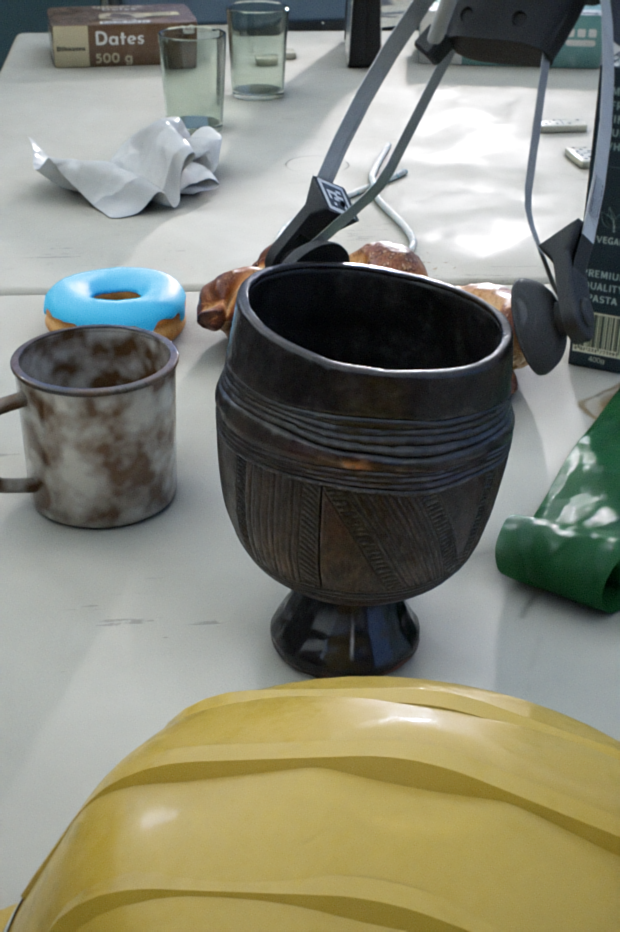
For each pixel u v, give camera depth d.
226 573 0.690
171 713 0.594
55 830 0.532
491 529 0.729
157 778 0.362
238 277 0.898
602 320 0.888
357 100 0.629
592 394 0.873
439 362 0.627
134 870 0.339
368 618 0.608
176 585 0.680
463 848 0.324
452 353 0.619
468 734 0.358
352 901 0.315
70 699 0.602
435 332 0.621
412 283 0.615
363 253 0.893
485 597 0.674
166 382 0.707
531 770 0.349
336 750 0.347
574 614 0.662
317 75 1.603
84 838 0.359
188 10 1.688
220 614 0.659
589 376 0.896
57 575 0.686
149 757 0.368
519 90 1.552
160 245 1.101
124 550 0.707
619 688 0.613
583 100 1.516
